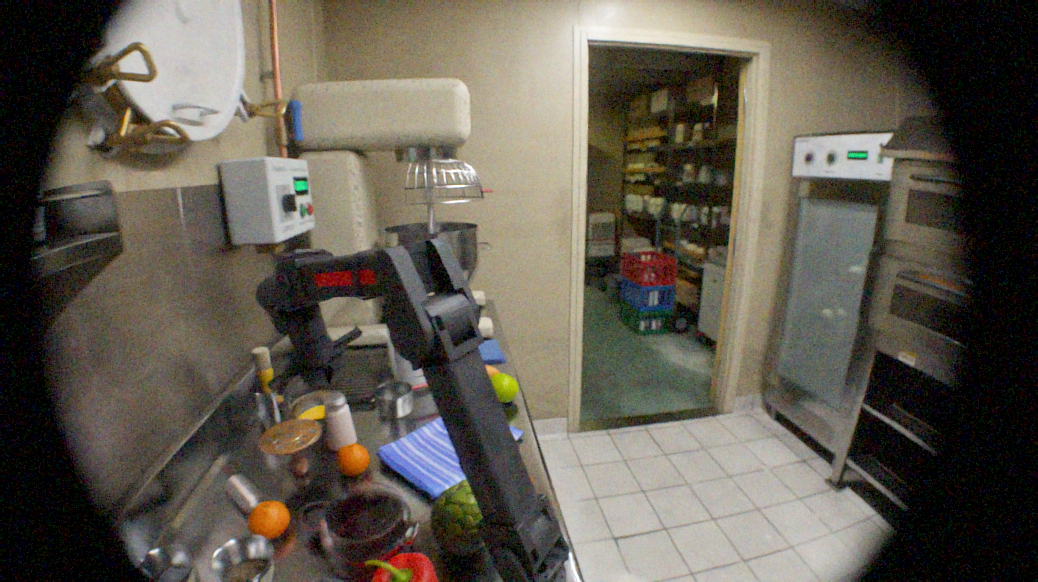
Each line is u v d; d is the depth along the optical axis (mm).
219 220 823
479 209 1843
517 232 1889
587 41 1730
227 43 722
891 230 1328
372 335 1239
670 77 4083
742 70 1948
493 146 1783
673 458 1956
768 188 1982
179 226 686
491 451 408
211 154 799
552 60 1721
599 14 1692
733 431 2129
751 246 2038
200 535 547
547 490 661
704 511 1611
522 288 1960
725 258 3501
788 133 1922
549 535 425
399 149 1240
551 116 1779
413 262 431
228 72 732
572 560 528
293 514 606
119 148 535
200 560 501
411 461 719
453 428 420
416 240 1228
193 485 629
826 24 1802
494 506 412
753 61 1840
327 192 1187
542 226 1896
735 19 1756
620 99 5166
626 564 1396
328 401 746
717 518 1568
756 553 1376
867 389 1507
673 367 2894
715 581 1287
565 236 1921
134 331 558
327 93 1112
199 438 667
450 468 704
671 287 3397
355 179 1196
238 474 641
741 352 2195
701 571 1335
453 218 1840
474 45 1670
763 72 1822
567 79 1747
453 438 424
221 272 824
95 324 479
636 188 5483
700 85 3242
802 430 2080
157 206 625
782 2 1754
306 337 591
